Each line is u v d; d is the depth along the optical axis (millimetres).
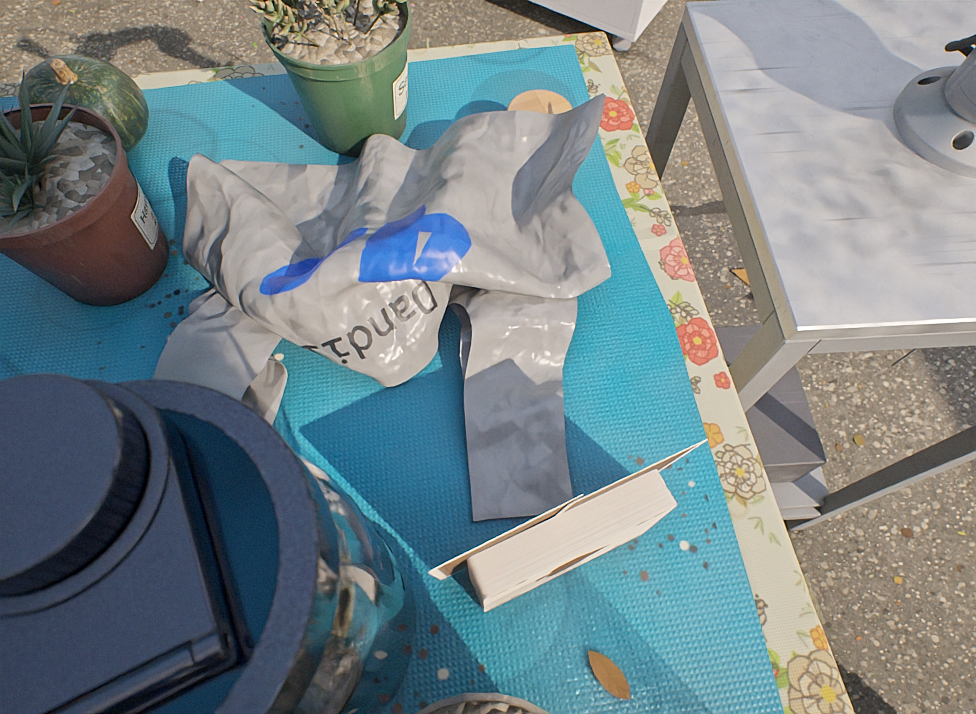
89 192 305
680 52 526
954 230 398
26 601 112
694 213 1347
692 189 1380
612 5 1470
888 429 1118
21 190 283
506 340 330
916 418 1128
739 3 506
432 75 455
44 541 106
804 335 372
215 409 141
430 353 341
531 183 367
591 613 286
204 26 1637
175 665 109
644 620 285
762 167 423
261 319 307
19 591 109
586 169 413
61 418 116
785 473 867
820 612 976
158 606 113
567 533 239
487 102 443
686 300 367
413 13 1666
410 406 334
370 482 314
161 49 1594
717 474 316
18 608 111
